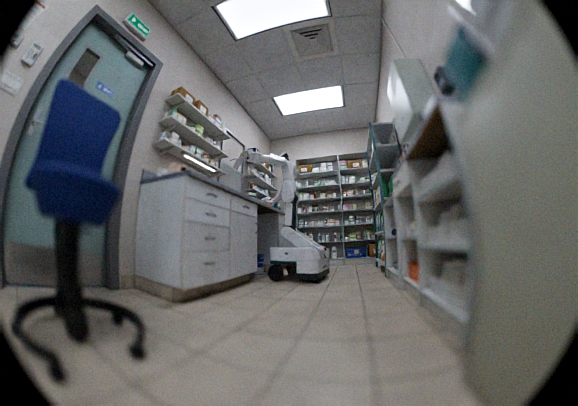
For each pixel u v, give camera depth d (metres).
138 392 0.246
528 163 0.171
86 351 0.294
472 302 0.403
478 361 0.218
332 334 0.753
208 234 1.406
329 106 3.392
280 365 0.520
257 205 2.353
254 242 2.114
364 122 3.834
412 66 1.148
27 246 0.467
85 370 0.211
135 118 1.339
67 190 0.343
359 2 1.422
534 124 0.140
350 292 1.475
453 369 0.304
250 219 2.080
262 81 2.747
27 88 0.357
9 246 0.324
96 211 0.449
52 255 0.650
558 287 0.079
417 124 1.192
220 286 1.605
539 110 0.120
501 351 0.160
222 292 1.514
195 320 0.856
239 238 1.829
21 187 0.460
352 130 4.084
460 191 0.776
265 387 0.396
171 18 1.454
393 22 1.338
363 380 0.395
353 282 1.848
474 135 0.332
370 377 0.403
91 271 0.935
